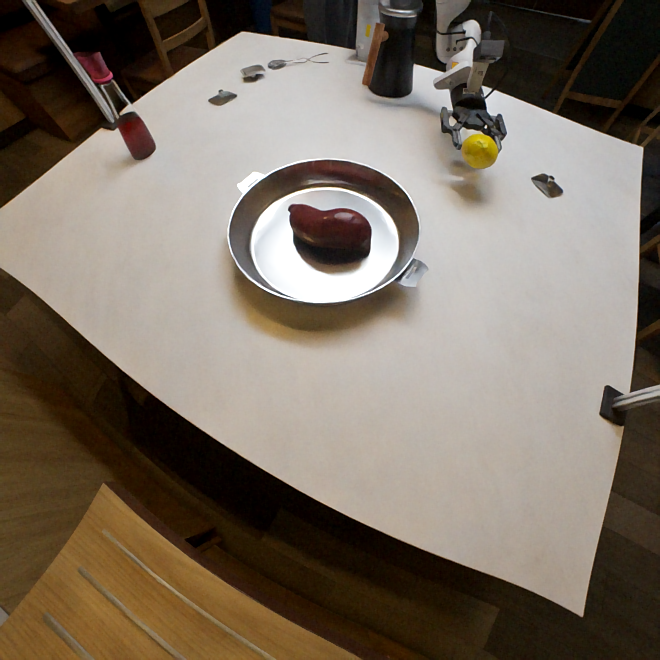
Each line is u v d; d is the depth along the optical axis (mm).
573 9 2623
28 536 424
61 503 539
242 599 289
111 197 672
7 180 1736
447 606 925
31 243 629
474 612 911
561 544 407
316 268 573
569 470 451
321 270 571
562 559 399
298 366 518
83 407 1176
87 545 300
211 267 584
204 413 490
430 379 511
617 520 1006
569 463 455
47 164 1793
